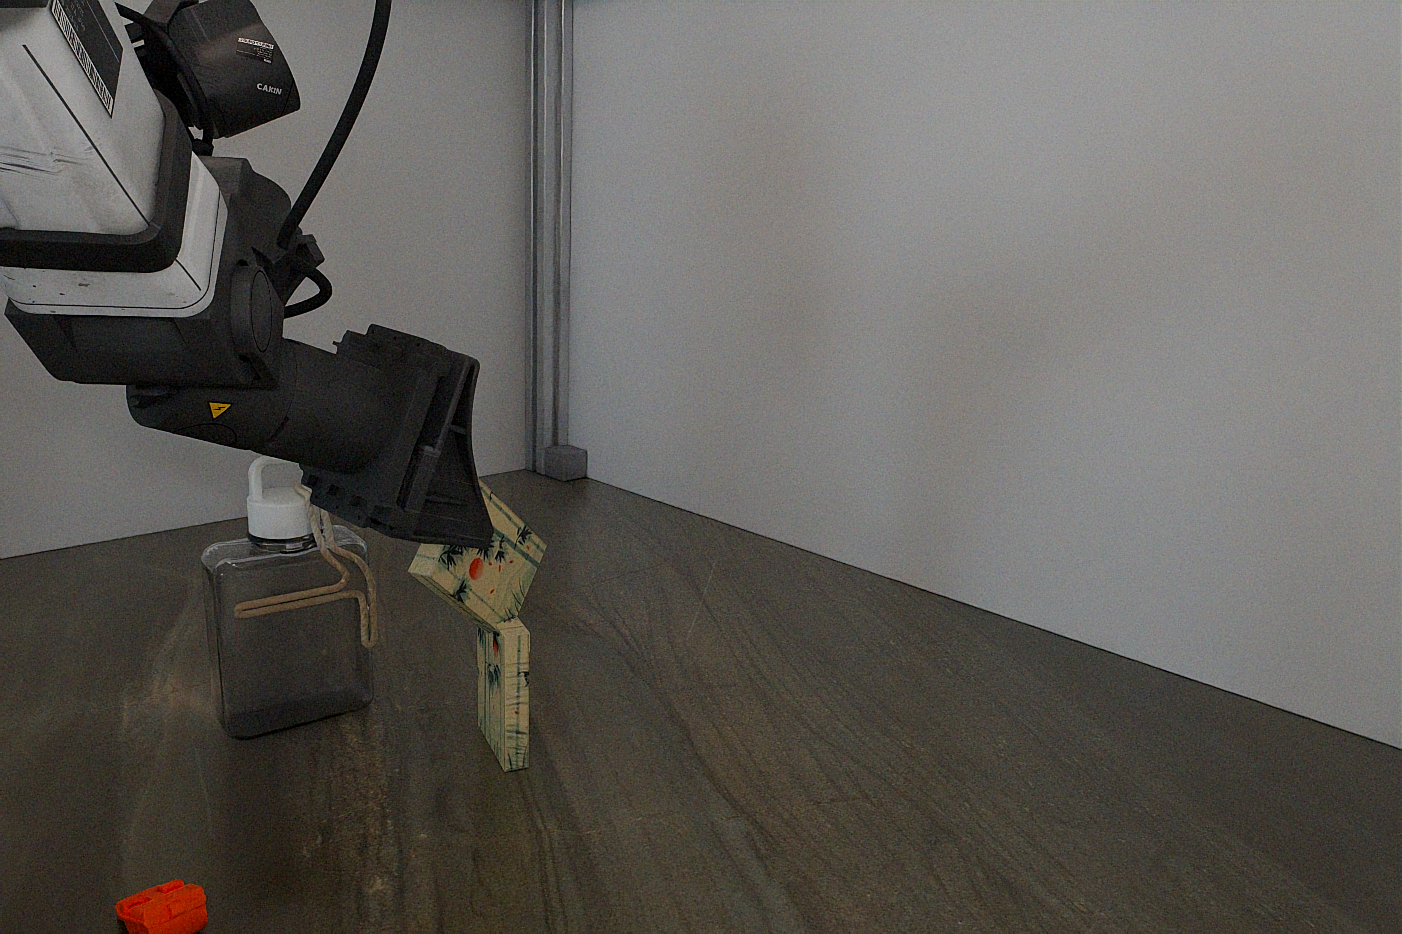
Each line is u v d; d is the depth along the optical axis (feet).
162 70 1.958
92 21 0.965
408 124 3.796
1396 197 2.252
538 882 1.799
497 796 2.049
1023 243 2.869
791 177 3.402
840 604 3.119
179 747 2.172
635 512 3.935
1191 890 1.858
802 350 3.474
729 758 2.228
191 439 3.490
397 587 3.092
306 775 2.091
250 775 2.082
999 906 1.792
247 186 1.558
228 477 3.602
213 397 1.491
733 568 3.383
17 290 1.150
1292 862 1.954
